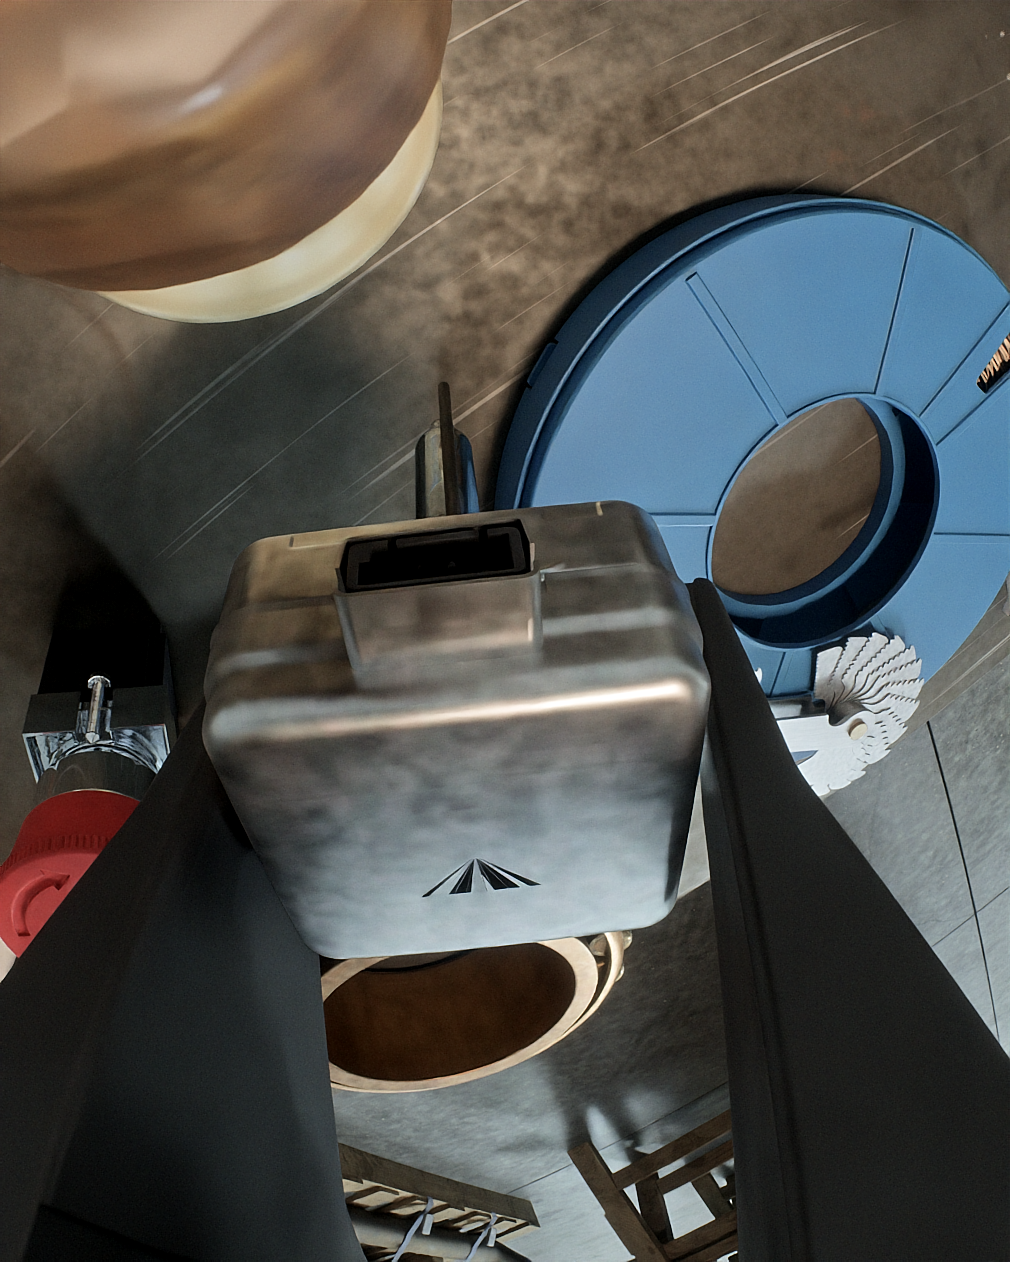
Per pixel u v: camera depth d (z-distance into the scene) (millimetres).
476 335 175
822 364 178
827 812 66
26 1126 54
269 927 92
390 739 66
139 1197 60
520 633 66
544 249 168
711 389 174
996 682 1796
